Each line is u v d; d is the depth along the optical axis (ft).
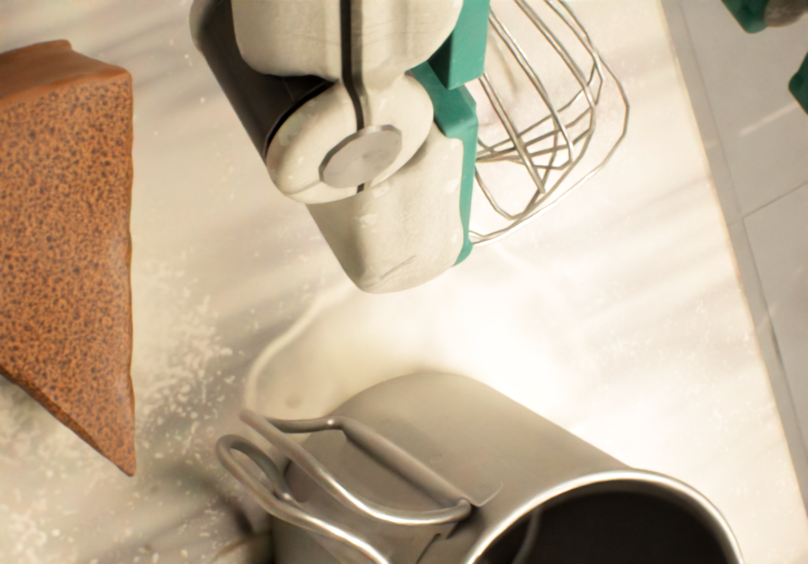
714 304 1.957
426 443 1.625
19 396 1.629
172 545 1.741
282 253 1.719
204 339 1.704
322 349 1.760
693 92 5.371
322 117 0.472
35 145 1.352
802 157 5.610
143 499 1.716
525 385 1.872
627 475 1.495
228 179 1.677
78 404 1.413
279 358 1.744
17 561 1.674
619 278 1.894
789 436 5.858
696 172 1.906
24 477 1.657
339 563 1.618
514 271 1.836
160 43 1.616
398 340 1.794
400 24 0.456
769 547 2.078
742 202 5.547
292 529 1.718
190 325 1.695
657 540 1.697
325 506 1.662
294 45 0.462
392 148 0.493
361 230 0.542
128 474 1.447
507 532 1.896
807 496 5.957
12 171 1.349
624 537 1.756
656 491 1.628
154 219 1.654
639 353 1.929
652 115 1.864
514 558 1.908
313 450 1.734
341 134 0.478
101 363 1.413
